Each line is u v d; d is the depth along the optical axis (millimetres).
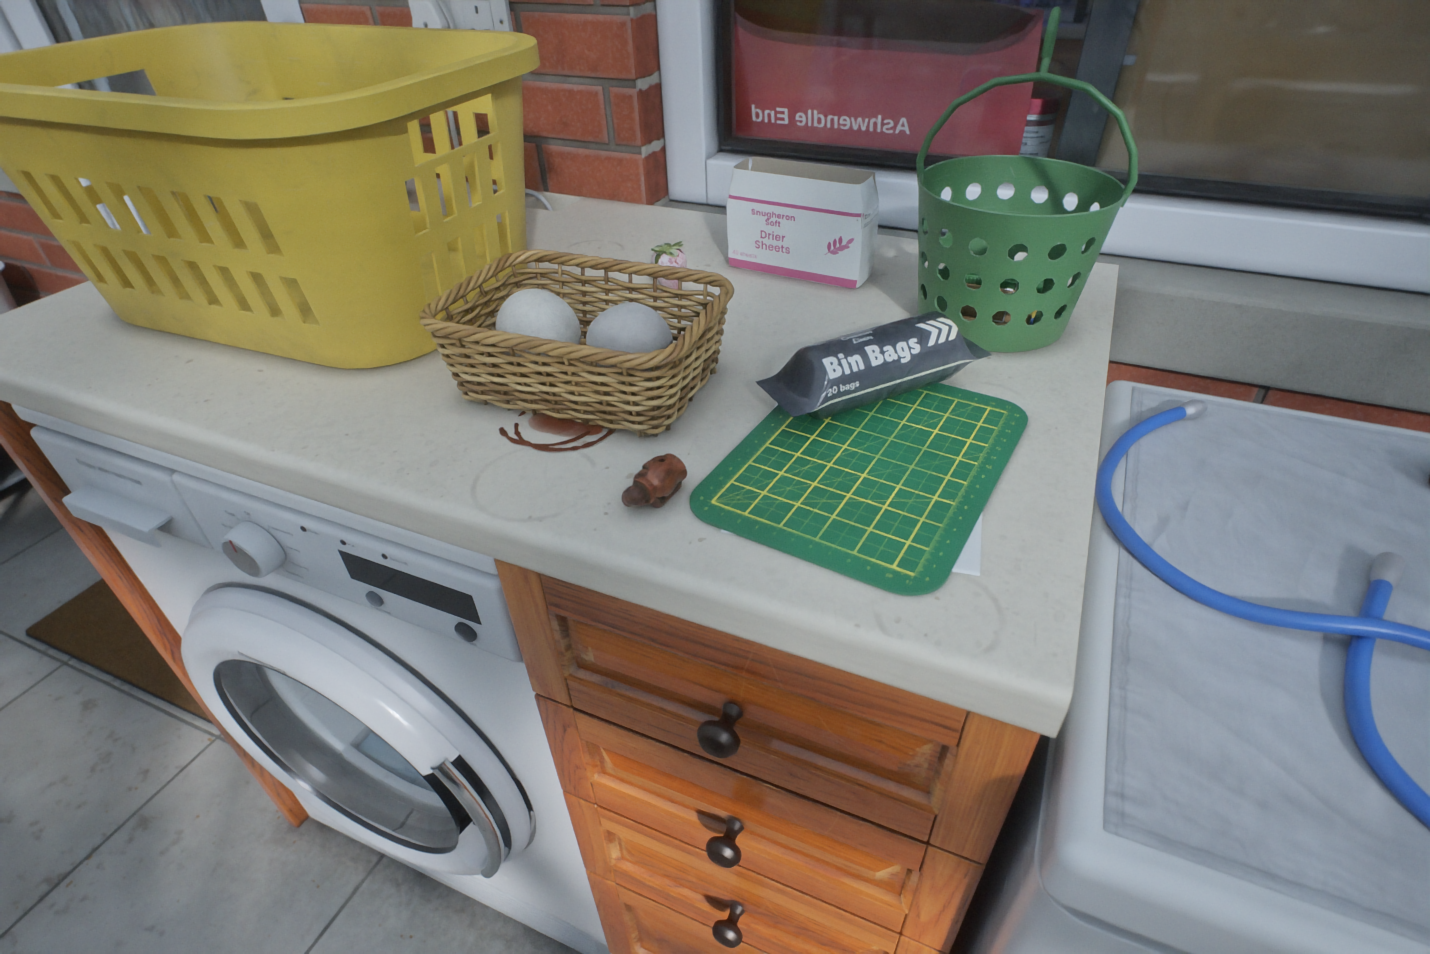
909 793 515
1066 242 592
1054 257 713
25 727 1459
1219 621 500
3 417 776
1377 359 752
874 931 648
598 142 973
